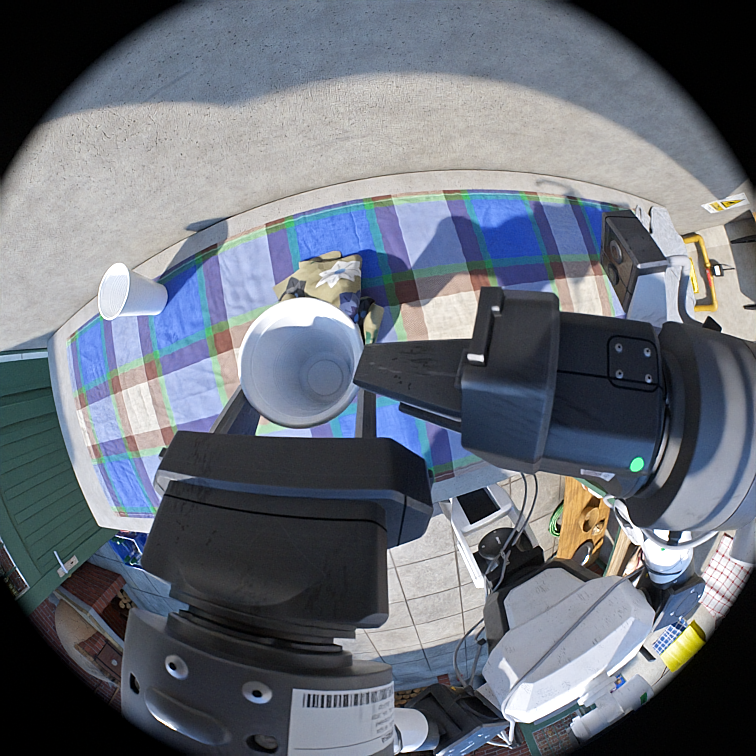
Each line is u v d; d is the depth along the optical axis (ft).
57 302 0.768
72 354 1.018
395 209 1.052
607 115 0.429
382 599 0.196
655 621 0.397
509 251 1.090
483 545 1.777
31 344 0.850
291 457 0.302
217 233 1.026
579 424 0.208
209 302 1.056
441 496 1.194
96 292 0.997
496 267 1.096
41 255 0.407
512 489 4.949
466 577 5.169
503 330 0.223
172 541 0.206
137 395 1.077
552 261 1.102
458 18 0.195
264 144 0.652
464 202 1.059
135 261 0.983
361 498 0.269
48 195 0.231
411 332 1.110
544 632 0.726
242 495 0.266
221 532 0.227
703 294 1.694
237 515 0.246
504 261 1.094
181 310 1.051
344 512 0.257
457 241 1.078
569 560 1.190
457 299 1.104
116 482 1.117
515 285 1.107
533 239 1.088
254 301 1.068
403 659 5.561
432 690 0.745
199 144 0.516
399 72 0.432
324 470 0.289
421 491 0.303
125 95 0.165
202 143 0.519
